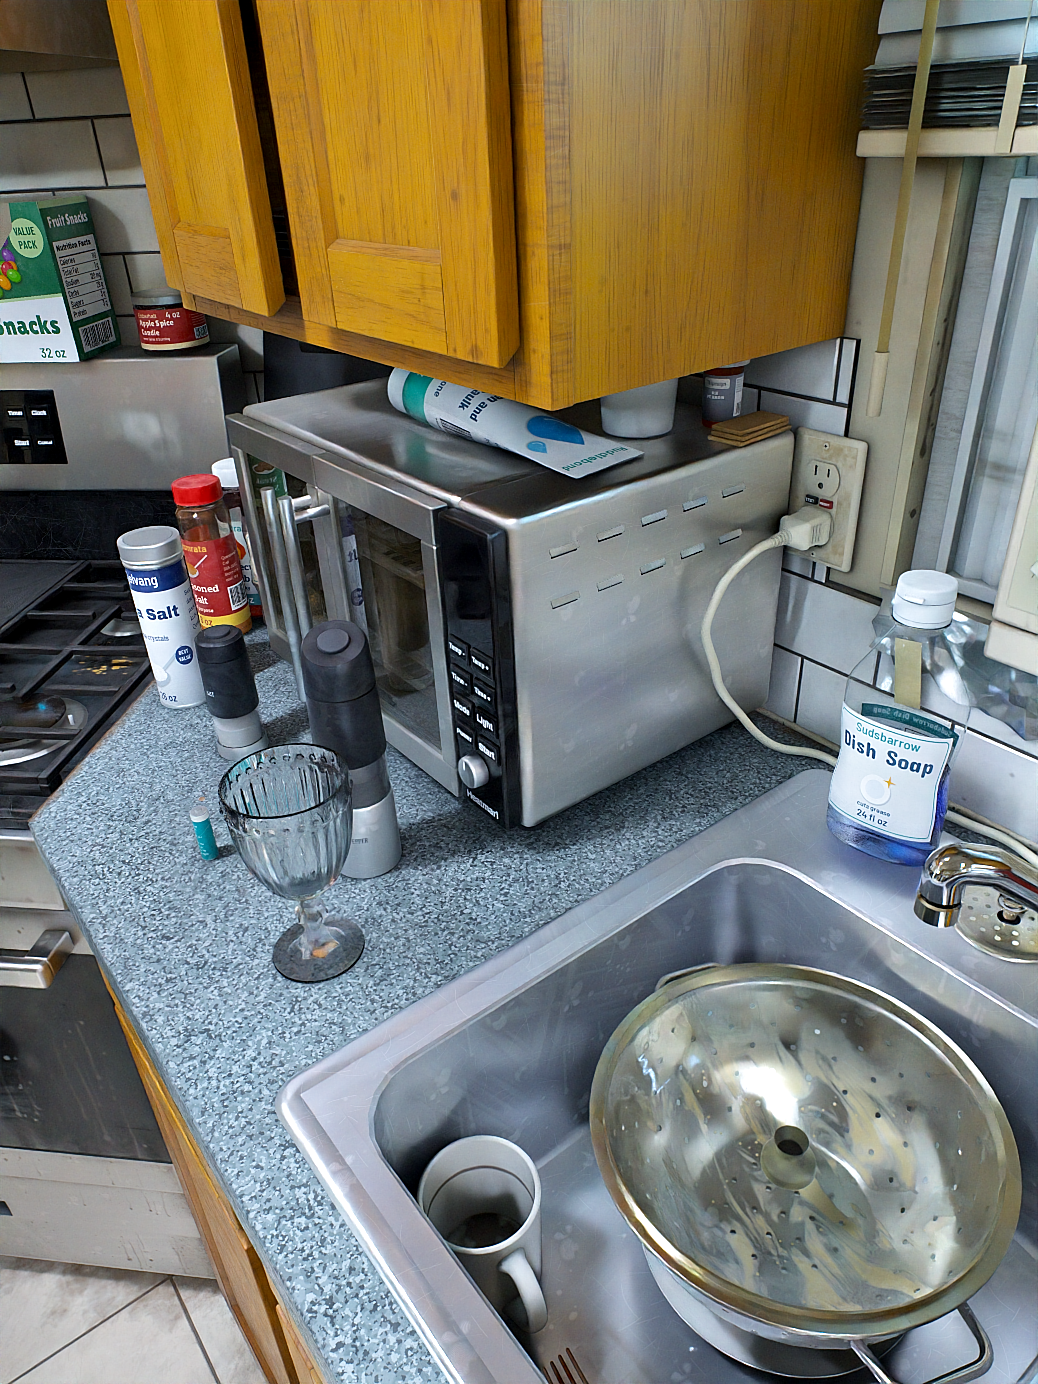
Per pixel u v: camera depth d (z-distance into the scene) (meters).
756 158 0.644
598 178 0.574
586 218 0.580
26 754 1.043
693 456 0.761
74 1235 1.363
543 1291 0.683
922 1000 0.710
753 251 0.675
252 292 0.827
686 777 0.895
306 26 0.655
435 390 0.830
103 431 1.327
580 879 0.783
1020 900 0.509
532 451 0.756
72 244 1.240
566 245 0.574
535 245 0.574
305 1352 0.710
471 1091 0.689
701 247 0.645
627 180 0.588
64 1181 1.291
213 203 0.853
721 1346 0.632
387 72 0.607
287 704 1.042
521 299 0.601
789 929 0.800
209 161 0.829
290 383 1.334
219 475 1.138
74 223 1.243
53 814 0.891
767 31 0.609
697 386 0.903
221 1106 0.616
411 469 0.765
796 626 0.909
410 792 0.895
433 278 0.632
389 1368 0.482
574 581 0.718
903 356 0.740
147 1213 1.307
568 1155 0.772
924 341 0.722
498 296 0.590
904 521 0.791
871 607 0.835
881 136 0.648
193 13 0.742
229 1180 0.573
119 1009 0.956
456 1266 0.521
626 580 0.752
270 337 1.329
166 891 0.793
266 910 0.769
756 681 0.920
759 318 0.705
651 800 0.868
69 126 1.236
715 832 0.819
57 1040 1.122
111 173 1.258
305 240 0.747
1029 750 0.763
